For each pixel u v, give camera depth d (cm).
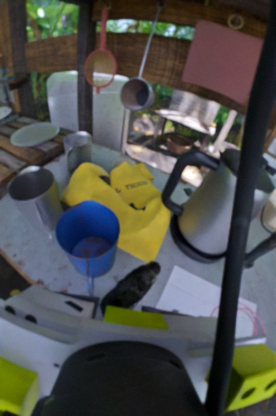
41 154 47.6
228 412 47.3
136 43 35.4
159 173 53.5
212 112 184.6
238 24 16.8
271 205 104.9
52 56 47.2
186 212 33.8
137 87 34.0
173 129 271.2
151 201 34.1
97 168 40.9
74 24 272.5
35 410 11.2
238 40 17.7
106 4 20.4
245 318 26.3
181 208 35.5
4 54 51.9
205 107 184.6
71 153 41.9
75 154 42.1
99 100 98.8
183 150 214.0
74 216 27.0
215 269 33.8
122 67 42.9
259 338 7.3
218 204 25.6
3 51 50.5
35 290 7.9
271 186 20.5
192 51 23.5
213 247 30.9
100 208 27.2
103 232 32.5
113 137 128.8
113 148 137.6
